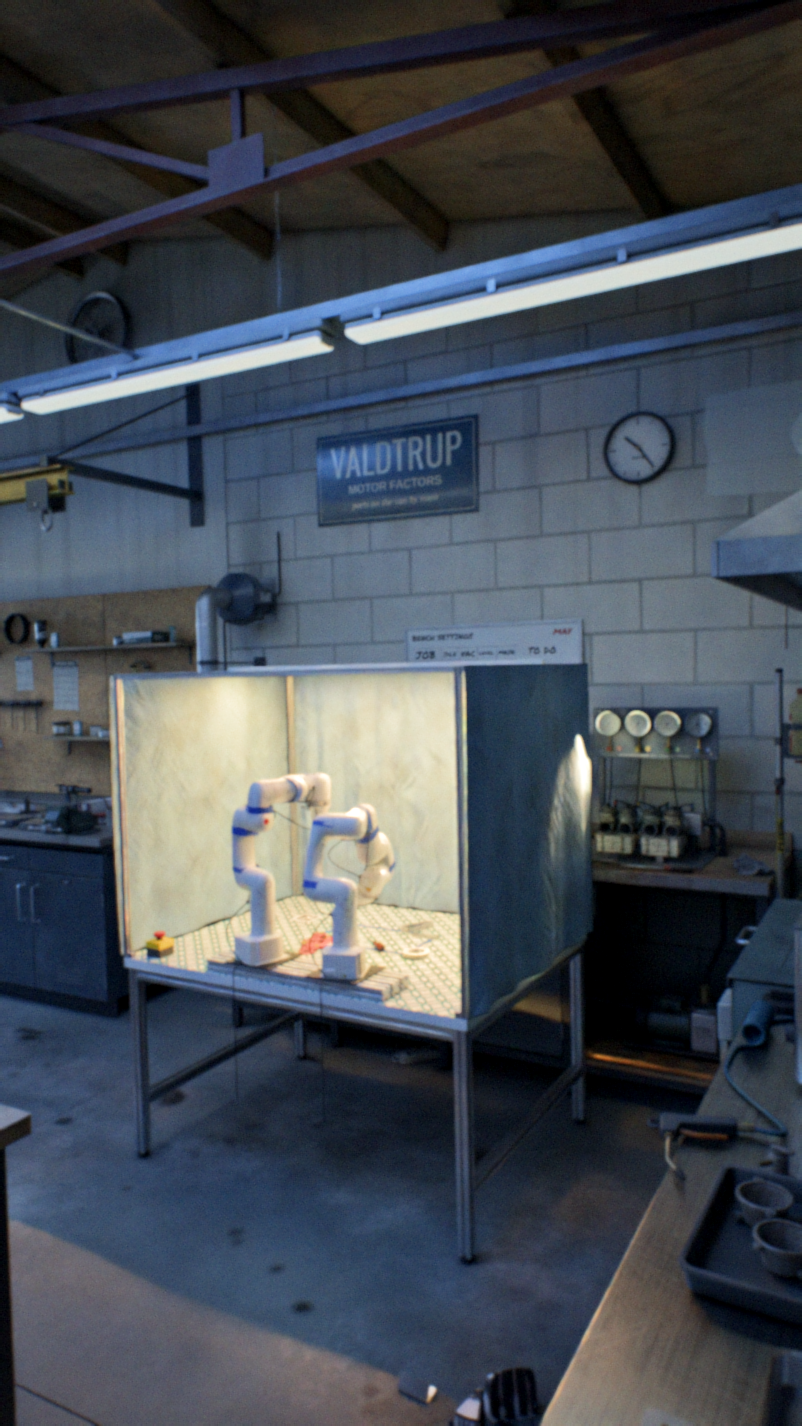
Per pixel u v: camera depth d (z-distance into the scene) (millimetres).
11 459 5804
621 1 2417
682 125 3256
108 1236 2802
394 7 2822
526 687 2886
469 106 2656
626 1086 3719
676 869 3426
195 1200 2982
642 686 4071
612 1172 3089
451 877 3715
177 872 3473
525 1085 3748
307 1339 2349
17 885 4788
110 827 4778
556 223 4144
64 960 4651
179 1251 2720
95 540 5569
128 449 5408
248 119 3658
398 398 4528
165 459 5280
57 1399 2175
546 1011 3678
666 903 4067
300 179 2957
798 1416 940
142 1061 3237
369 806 2974
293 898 4013
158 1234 2806
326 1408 2128
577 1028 3408
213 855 3646
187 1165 3196
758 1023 1849
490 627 4378
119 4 3010
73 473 4433
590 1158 3180
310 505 4835
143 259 5282
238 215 4616
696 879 3346
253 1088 3778
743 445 3820
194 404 5151
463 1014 2582
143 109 3243
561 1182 3036
